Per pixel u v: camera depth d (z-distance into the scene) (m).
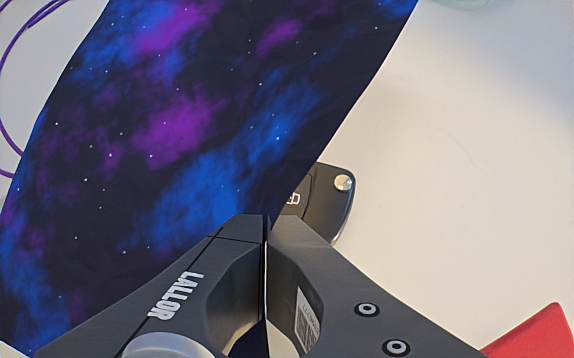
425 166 0.215
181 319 0.085
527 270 0.193
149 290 0.094
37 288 0.164
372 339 0.081
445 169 0.215
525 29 0.263
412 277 0.192
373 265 0.194
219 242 0.120
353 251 0.197
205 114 0.188
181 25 0.205
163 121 0.189
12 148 0.214
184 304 0.090
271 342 0.180
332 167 0.198
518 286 0.190
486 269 0.193
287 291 0.116
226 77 0.192
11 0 0.269
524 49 0.254
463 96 0.235
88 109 0.188
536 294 0.188
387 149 0.219
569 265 0.194
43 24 0.256
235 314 0.115
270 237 0.124
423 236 0.200
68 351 0.070
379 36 0.160
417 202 0.207
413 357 0.075
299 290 0.108
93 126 0.186
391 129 0.224
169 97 0.193
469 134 0.224
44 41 0.249
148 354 0.058
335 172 0.197
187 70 0.197
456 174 0.214
